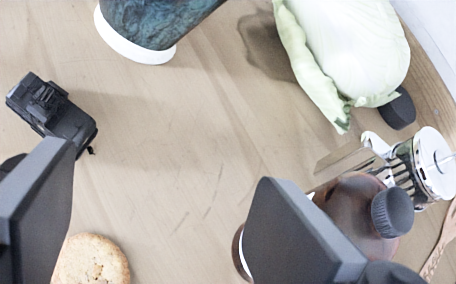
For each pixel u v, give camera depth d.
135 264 0.260
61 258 0.227
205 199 0.315
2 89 0.260
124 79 0.328
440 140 0.280
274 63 0.434
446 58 0.479
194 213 0.304
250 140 0.365
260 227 0.074
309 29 0.373
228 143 0.352
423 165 0.249
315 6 0.360
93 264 0.237
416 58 0.507
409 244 0.415
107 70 0.323
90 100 0.302
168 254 0.277
